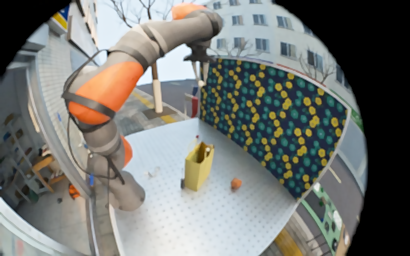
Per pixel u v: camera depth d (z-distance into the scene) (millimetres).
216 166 1037
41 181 1489
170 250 589
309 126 446
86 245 1137
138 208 793
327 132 305
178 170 1027
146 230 681
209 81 1225
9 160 930
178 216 745
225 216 716
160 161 1114
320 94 249
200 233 654
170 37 184
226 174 967
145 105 4829
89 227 1340
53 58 559
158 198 847
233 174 962
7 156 772
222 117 1316
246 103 931
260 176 921
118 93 211
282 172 802
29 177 1280
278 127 722
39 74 417
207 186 897
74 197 1681
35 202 1484
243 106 979
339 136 204
